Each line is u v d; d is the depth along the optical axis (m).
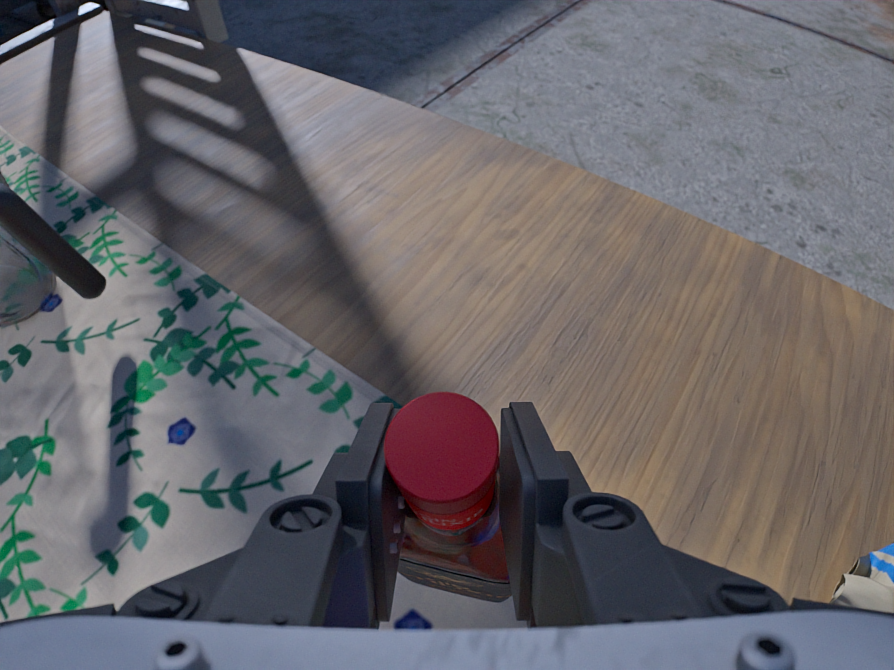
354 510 0.078
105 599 0.253
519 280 0.390
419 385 0.336
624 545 0.063
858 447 0.299
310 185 0.465
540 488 0.077
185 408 0.326
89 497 0.288
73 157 0.514
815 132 1.447
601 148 1.367
